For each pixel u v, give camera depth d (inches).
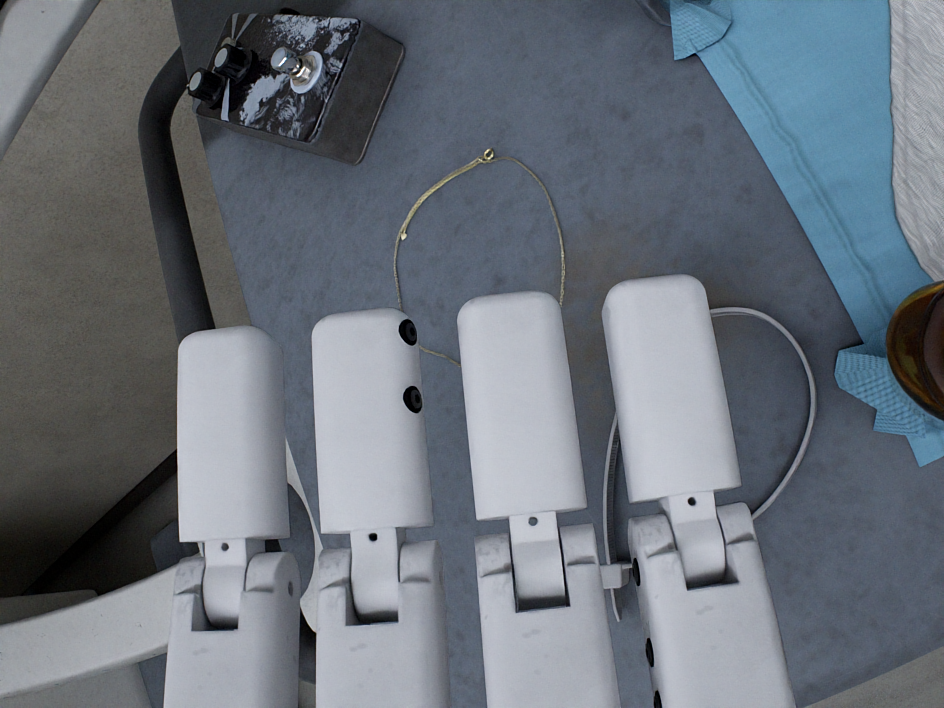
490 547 3.29
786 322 7.86
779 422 7.79
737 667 2.77
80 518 73.91
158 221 16.26
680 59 8.90
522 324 3.49
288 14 11.92
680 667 2.81
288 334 12.54
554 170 9.83
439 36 11.34
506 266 10.10
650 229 8.94
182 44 16.38
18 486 60.28
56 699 50.84
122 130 31.83
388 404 3.42
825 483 7.42
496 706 2.81
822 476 7.44
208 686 2.91
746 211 8.25
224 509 3.32
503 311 3.51
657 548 3.19
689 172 8.71
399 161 11.49
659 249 8.84
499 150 10.39
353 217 11.94
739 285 8.22
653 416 3.32
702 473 3.23
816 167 7.76
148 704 57.66
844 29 7.64
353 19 10.81
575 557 3.20
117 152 32.91
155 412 59.46
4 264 35.54
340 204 12.16
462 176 10.72
